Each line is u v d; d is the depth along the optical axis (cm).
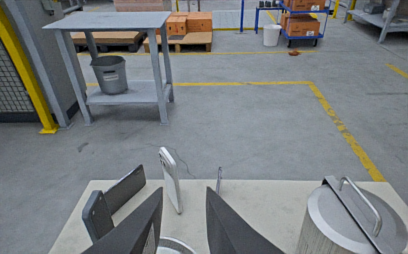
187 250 50.8
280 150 196.1
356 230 36.9
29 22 185.5
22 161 193.4
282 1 436.3
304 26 383.3
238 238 8.2
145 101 218.3
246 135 212.9
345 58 355.2
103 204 50.3
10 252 136.3
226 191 64.9
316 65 337.3
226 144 203.4
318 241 38.7
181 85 297.4
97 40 391.3
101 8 721.9
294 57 364.6
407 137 206.8
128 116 242.5
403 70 315.5
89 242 54.7
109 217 53.0
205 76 317.7
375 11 468.2
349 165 181.5
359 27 486.7
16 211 156.5
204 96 273.2
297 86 287.4
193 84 298.9
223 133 216.0
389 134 210.4
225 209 10.0
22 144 210.6
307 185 66.1
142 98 223.0
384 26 393.7
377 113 237.0
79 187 170.2
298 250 46.1
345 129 217.2
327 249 37.6
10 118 235.5
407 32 444.5
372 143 201.3
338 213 39.2
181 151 197.5
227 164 184.2
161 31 226.8
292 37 385.6
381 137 207.3
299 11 366.5
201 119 235.2
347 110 242.4
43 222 149.2
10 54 189.7
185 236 55.1
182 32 421.7
